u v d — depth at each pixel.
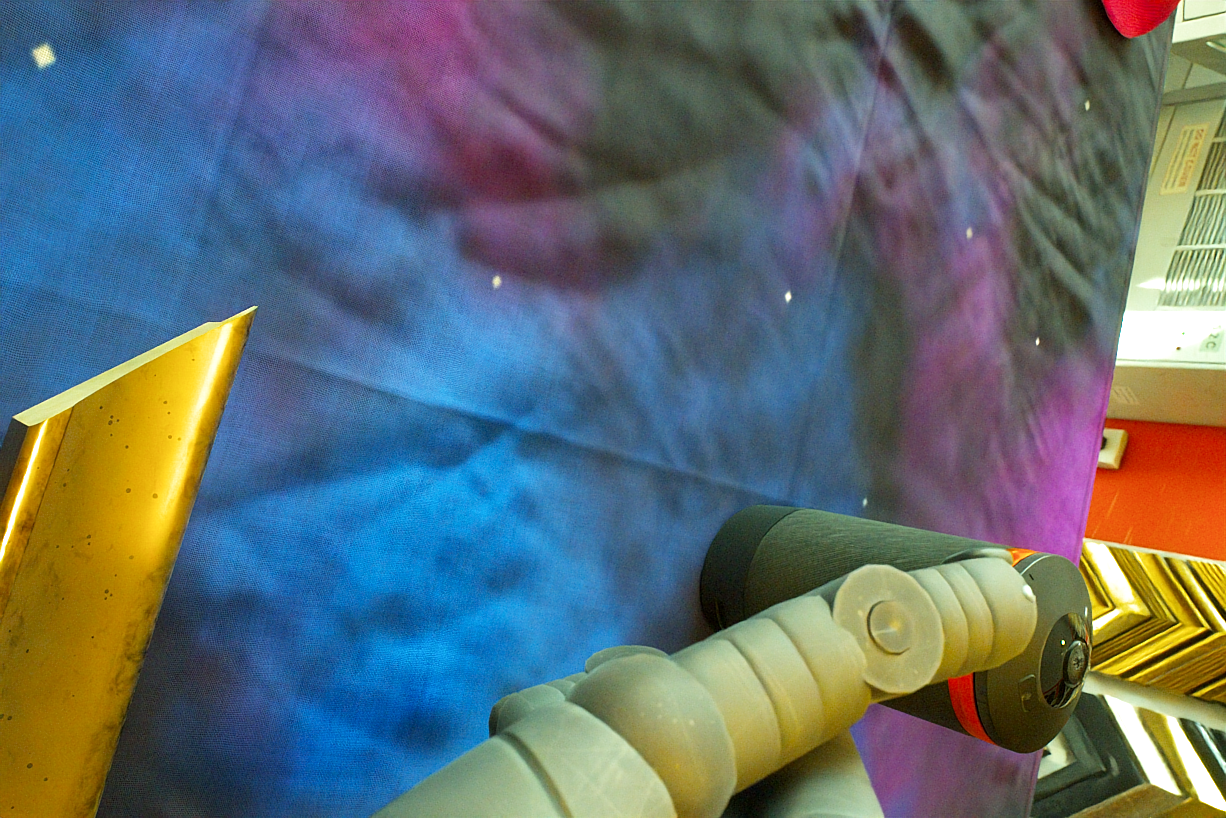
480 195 0.327
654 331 0.375
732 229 0.396
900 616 0.131
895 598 0.133
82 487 0.241
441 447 0.324
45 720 0.241
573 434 0.355
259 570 0.290
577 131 0.349
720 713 0.118
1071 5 0.538
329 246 0.298
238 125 0.280
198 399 0.259
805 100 0.416
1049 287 0.539
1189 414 1.766
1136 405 1.823
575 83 0.347
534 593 0.349
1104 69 0.562
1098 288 0.571
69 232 0.256
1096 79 0.558
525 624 0.347
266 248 0.286
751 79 0.397
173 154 0.270
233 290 0.282
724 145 0.390
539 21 0.337
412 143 0.312
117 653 0.251
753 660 0.123
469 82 0.322
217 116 0.276
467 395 0.329
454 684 0.332
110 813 0.269
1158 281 1.773
